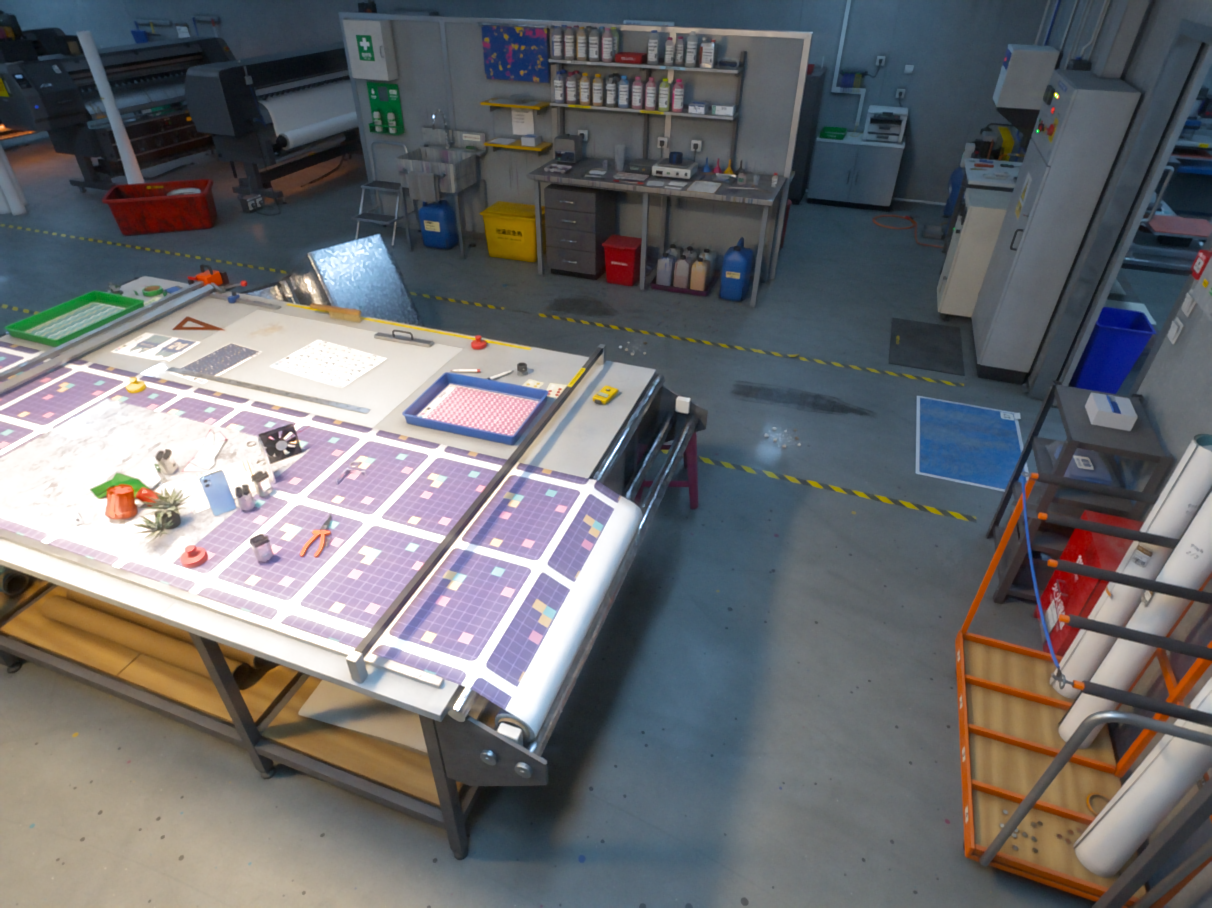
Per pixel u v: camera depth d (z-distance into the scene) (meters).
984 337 4.805
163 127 8.310
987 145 6.835
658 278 6.095
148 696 2.562
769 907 2.202
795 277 6.345
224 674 2.204
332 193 8.328
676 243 6.437
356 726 2.422
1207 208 7.297
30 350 3.273
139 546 2.225
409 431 2.758
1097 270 4.155
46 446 2.657
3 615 2.841
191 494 2.306
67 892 2.222
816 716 2.747
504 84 6.195
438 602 2.048
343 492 2.451
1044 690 2.668
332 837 2.364
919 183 8.083
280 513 2.359
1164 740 1.860
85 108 7.658
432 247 6.882
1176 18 3.577
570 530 2.309
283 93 7.915
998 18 7.053
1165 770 1.856
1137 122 3.806
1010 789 2.354
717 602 3.217
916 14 7.260
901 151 7.514
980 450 4.190
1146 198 3.825
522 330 5.443
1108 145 3.949
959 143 7.739
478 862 2.303
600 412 2.879
